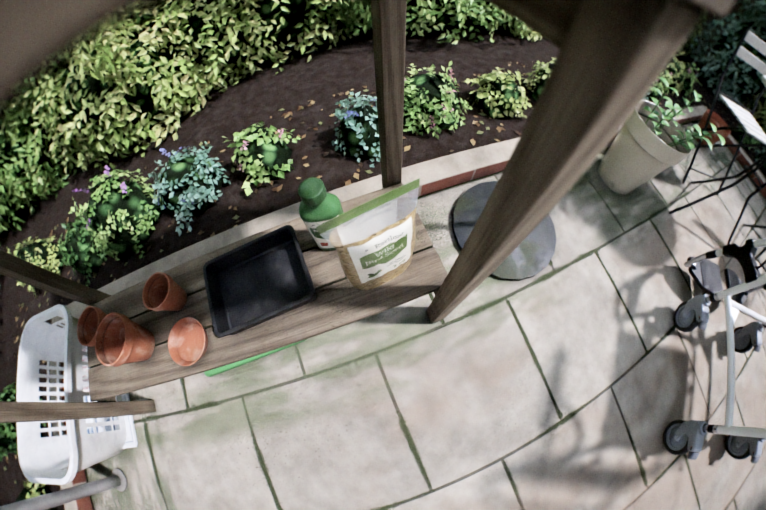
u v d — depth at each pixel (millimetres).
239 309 580
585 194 996
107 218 702
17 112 609
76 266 747
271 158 895
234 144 884
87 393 515
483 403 701
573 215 953
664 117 601
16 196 789
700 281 718
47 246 761
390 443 661
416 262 628
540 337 773
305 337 561
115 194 731
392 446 658
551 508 548
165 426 646
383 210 469
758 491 387
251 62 1195
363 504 585
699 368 671
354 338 786
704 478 486
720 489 447
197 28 955
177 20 836
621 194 1001
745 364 638
